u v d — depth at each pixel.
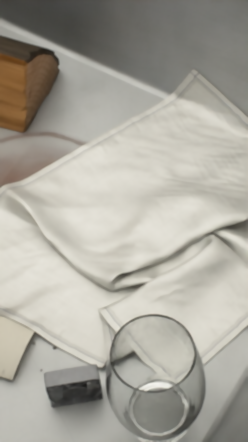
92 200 1.181
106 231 1.161
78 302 1.120
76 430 1.053
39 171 1.205
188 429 1.046
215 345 1.087
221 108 1.217
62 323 1.109
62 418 1.060
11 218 1.176
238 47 1.162
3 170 1.210
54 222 1.163
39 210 1.166
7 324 1.105
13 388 1.079
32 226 1.169
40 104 1.245
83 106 1.248
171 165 1.197
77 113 1.244
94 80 1.266
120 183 1.190
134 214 1.163
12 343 1.090
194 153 1.204
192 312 1.103
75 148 1.219
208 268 1.111
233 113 1.212
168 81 1.238
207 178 1.180
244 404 0.988
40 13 1.282
